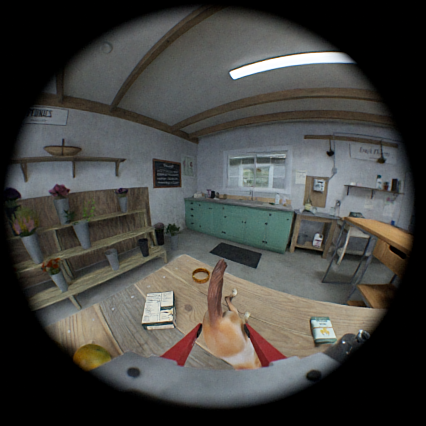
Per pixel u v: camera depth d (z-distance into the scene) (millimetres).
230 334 93
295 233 1895
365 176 1254
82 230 964
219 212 2541
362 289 479
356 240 1473
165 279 410
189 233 2957
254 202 2526
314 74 673
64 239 1061
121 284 1195
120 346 149
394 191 844
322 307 233
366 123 984
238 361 83
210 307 113
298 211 1950
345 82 560
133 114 1624
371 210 1250
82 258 1274
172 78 1021
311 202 1951
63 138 803
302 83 872
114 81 840
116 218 1751
